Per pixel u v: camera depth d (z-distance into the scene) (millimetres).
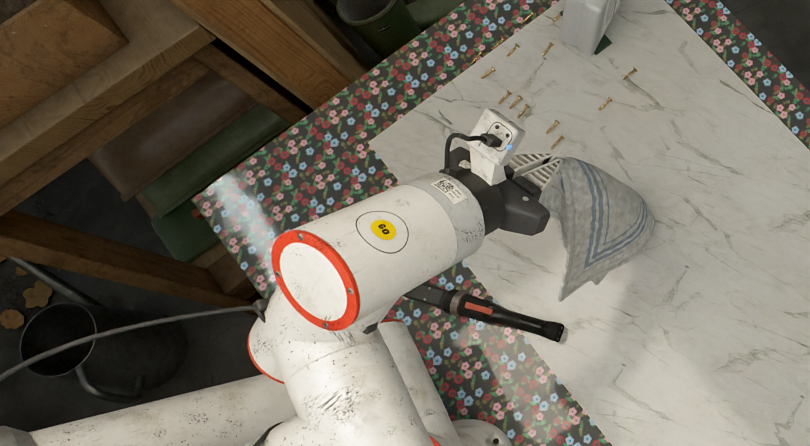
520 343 1117
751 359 1108
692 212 1166
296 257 516
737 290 1134
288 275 528
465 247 608
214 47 1223
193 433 749
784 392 1096
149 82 1157
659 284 1137
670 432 1082
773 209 1167
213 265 1766
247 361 1888
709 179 1179
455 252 598
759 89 1221
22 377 1880
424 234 563
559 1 1260
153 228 1977
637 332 1119
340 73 1413
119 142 1622
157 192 1757
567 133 1200
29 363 516
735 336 1117
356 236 518
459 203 599
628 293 1134
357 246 515
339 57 1496
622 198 959
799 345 1113
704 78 1224
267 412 805
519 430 1086
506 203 660
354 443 550
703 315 1125
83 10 1061
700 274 1141
